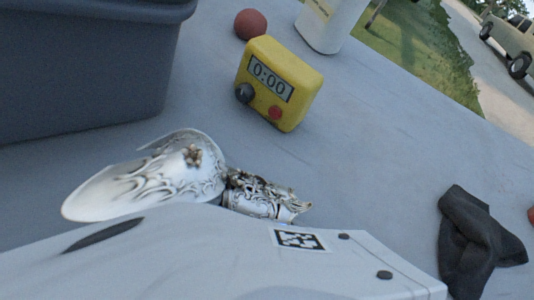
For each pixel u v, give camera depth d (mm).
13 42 79
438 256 234
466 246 257
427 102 551
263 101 228
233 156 175
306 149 248
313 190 214
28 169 99
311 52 405
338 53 466
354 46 537
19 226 91
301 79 227
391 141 361
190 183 85
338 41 429
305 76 234
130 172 77
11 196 95
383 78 507
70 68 89
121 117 112
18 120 96
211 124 176
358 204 236
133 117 116
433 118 508
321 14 399
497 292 228
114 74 96
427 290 66
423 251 233
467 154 474
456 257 237
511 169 540
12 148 102
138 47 94
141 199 74
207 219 59
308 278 53
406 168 333
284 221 132
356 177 265
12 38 78
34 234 90
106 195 72
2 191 95
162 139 90
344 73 425
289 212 138
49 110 97
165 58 108
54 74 89
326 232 104
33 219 92
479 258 226
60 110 98
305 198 201
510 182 486
